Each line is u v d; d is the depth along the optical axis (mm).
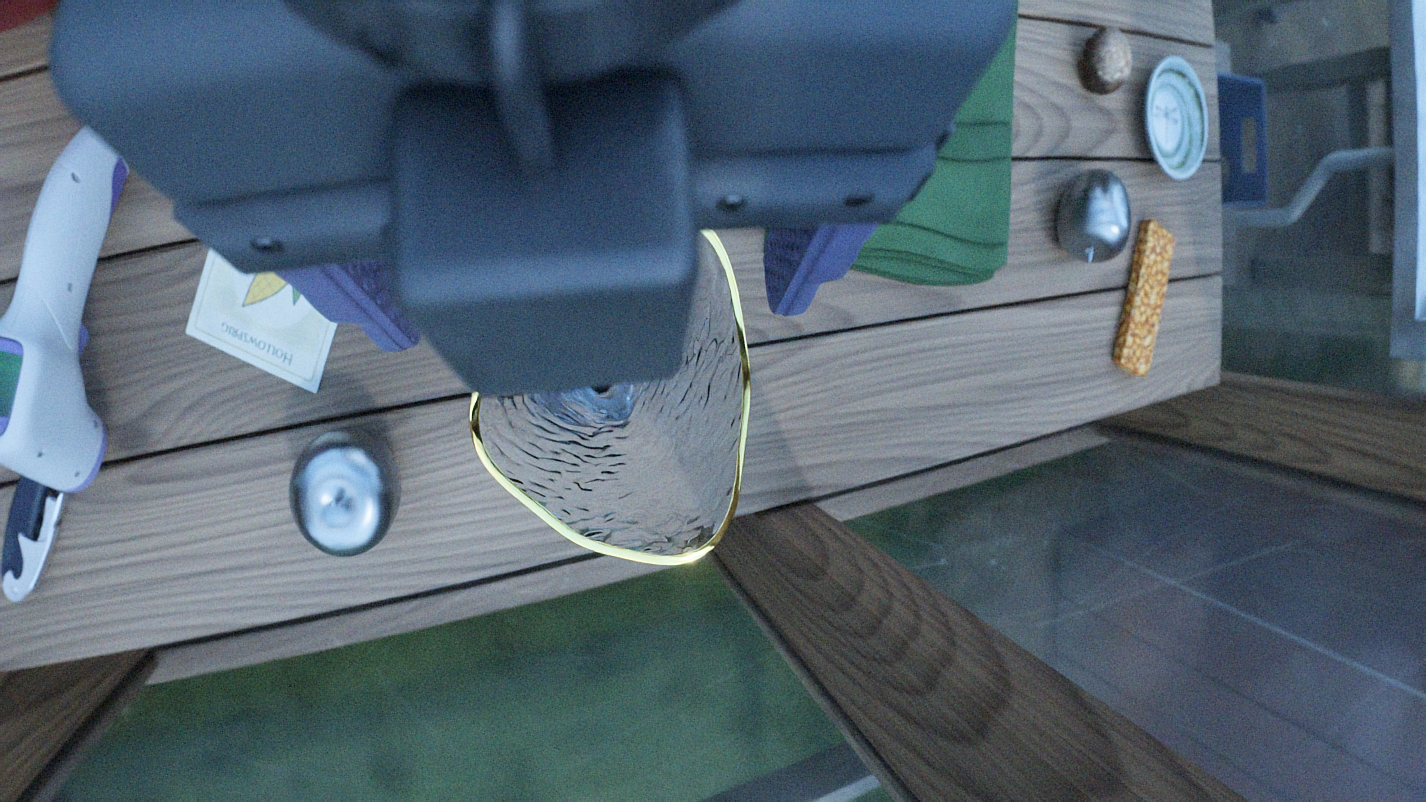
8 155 274
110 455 316
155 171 64
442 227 60
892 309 480
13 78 271
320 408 357
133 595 327
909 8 65
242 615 353
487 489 397
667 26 54
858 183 97
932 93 77
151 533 329
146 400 321
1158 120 546
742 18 63
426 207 60
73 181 257
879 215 108
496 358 76
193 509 336
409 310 60
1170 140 555
